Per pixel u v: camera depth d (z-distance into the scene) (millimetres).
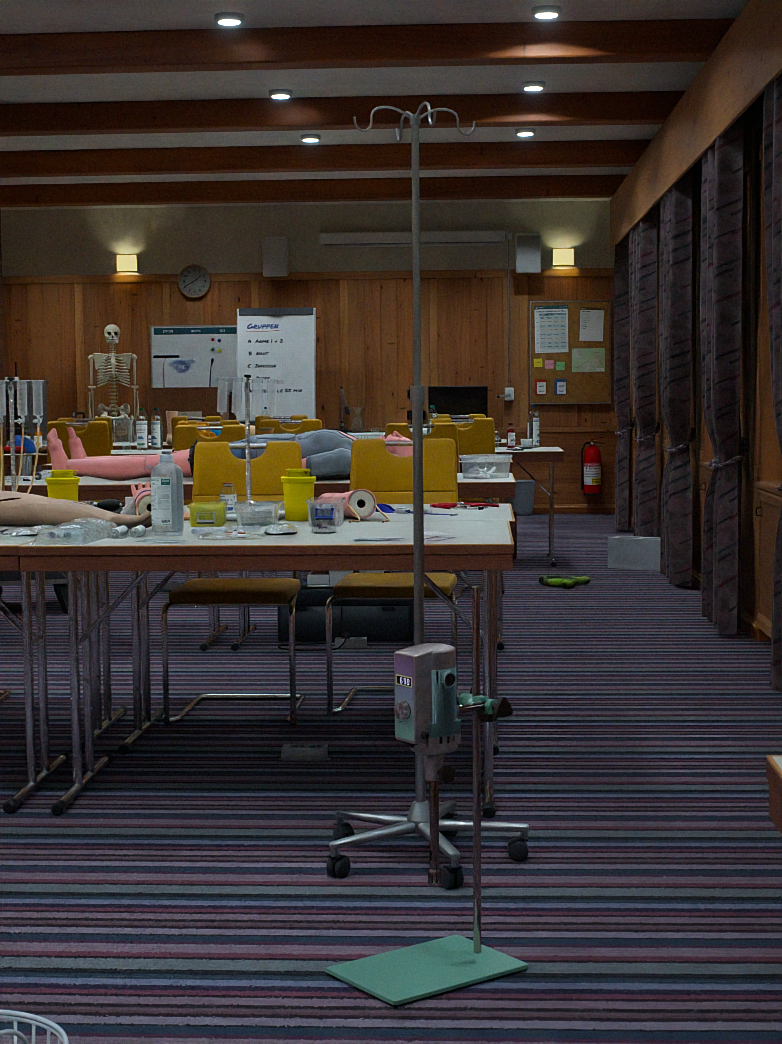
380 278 15000
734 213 7351
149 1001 3120
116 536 4567
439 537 4480
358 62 7635
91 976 3256
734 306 7423
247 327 14731
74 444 7801
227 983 3212
